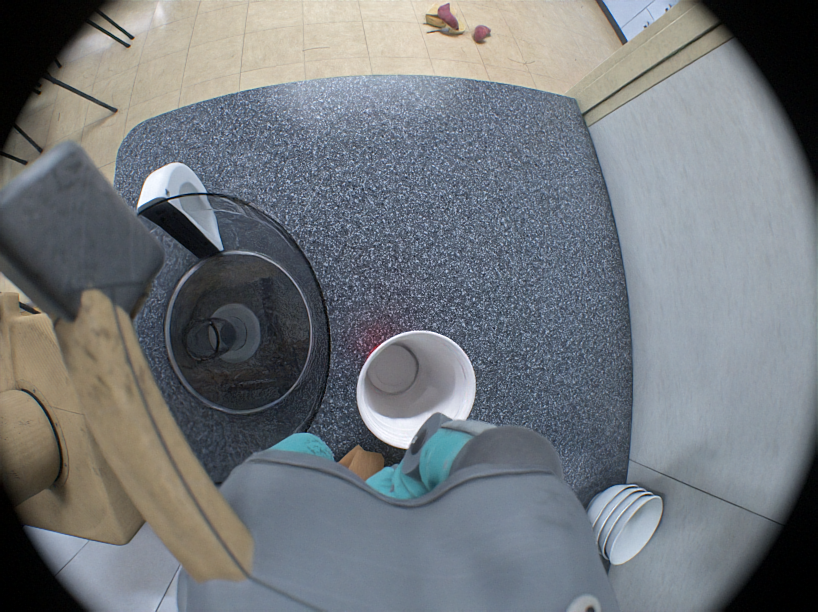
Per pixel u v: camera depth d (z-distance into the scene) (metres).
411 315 0.366
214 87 1.026
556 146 0.413
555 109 0.415
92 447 0.274
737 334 0.254
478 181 0.383
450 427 0.084
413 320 0.366
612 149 0.400
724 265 0.262
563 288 0.412
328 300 0.346
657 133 0.307
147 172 0.291
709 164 0.245
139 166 0.287
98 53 0.825
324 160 0.342
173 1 0.907
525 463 0.053
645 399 0.428
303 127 0.335
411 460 0.094
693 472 0.316
